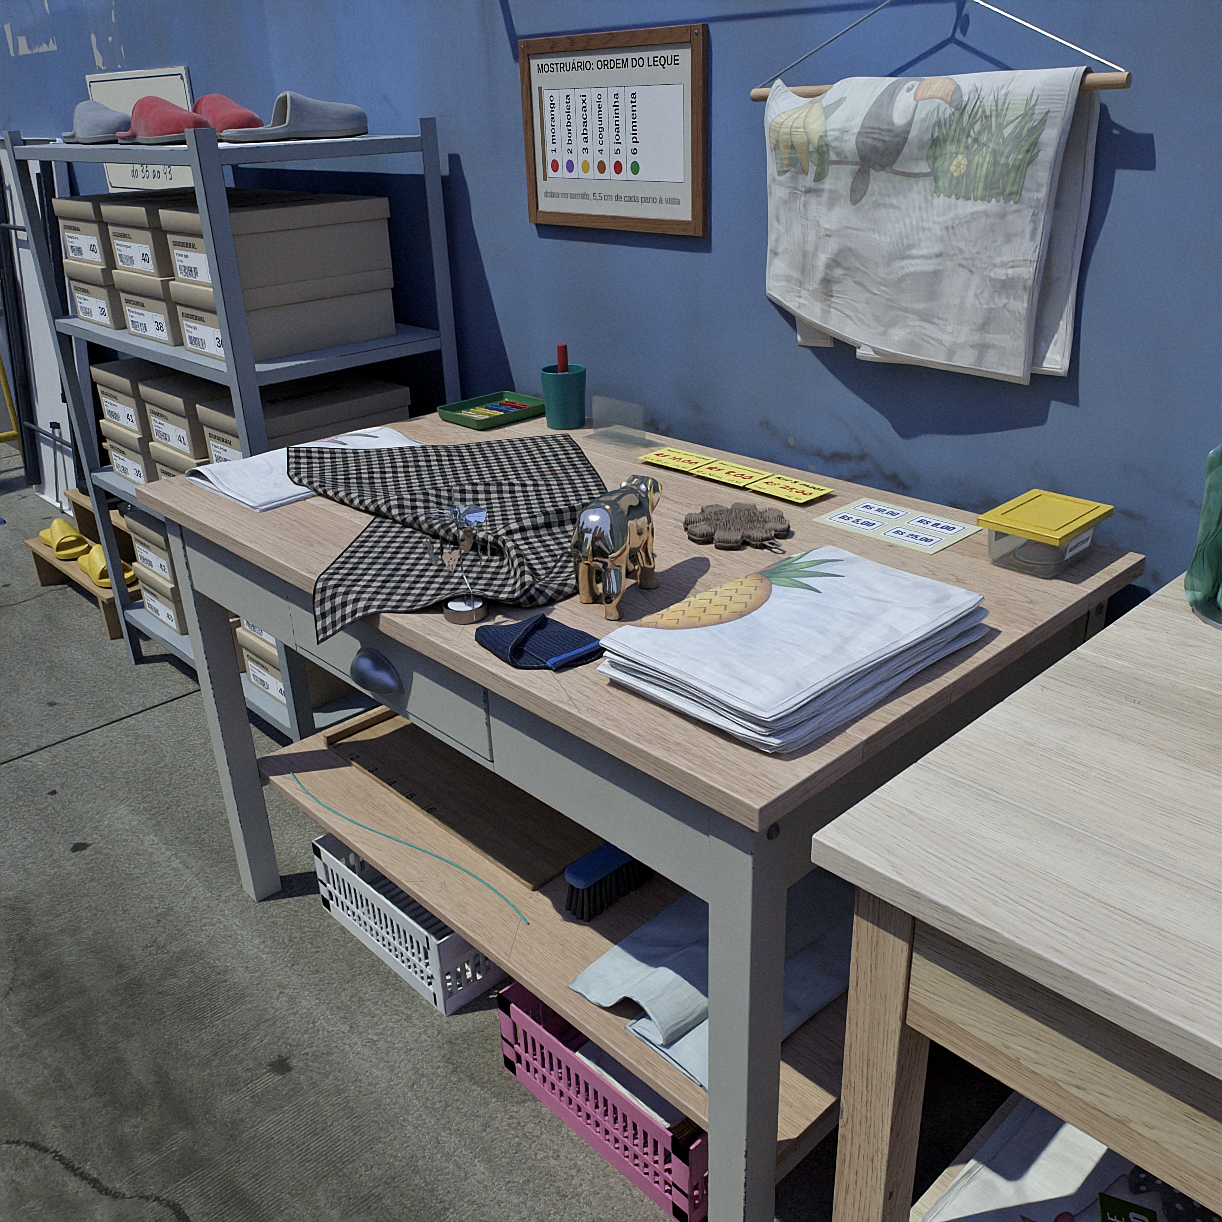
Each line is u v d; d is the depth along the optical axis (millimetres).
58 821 2197
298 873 2022
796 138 1401
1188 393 1240
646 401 1868
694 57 1565
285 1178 1448
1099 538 1367
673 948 1435
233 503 1583
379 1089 1574
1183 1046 661
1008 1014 789
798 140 1401
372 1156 1474
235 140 1922
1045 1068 780
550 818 1706
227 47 2483
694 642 1031
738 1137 1080
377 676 1300
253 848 1914
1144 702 996
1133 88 1185
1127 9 1165
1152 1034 674
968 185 1283
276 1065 1618
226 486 1618
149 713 2578
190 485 1666
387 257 2088
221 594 1629
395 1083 1582
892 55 1367
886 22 1360
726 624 1065
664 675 998
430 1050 1635
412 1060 1619
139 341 2184
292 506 1562
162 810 2219
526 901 1546
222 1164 1471
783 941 1011
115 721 2556
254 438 1923
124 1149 1497
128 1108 1559
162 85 2741
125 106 2925
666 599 1233
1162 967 700
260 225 1897
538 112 1828
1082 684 1029
